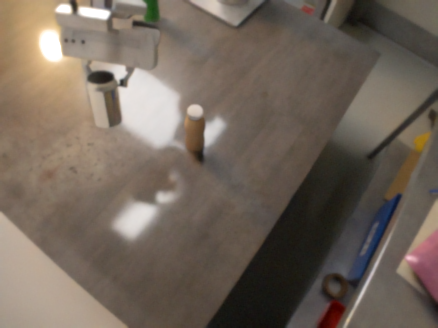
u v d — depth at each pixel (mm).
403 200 806
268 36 1215
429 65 2301
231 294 1484
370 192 1519
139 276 794
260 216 893
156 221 862
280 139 1012
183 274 807
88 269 790
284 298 1495
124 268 800
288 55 1179
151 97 1041
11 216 829
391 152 1633
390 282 693
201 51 1150
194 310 770
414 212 775
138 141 965
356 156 1883
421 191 803
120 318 746
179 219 870
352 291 1305
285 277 1540
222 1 1244
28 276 513
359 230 1429
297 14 1290
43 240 810
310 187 1767
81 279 777
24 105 987
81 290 735
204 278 807
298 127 1038
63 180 889
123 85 648
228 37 1193
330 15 1837
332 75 1154
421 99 2139
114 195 883
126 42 609
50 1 1211
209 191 913
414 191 801
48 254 796
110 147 948
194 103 1044
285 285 1523
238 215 889
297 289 1519
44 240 810
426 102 1369
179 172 931
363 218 1457
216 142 987
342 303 1280
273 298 1491
